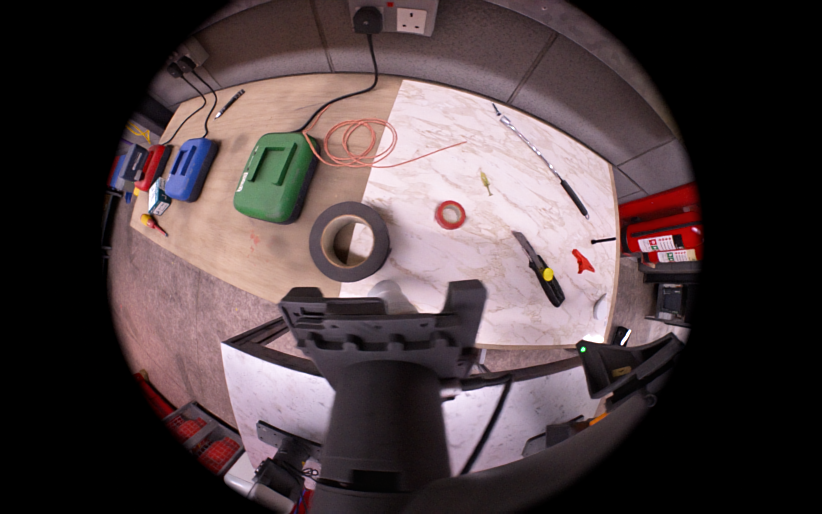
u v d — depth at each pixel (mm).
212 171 309
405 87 342
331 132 321
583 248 314
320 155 318
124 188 637
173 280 1091
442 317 83
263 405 238
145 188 257
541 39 163
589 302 301
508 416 252
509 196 319
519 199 319
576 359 302
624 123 217
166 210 293
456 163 322
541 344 289
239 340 294
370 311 82
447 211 311
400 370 73
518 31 167
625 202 468
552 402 255
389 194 311
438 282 298
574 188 330
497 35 190
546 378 263
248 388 241
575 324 295
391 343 73
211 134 322
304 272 293
